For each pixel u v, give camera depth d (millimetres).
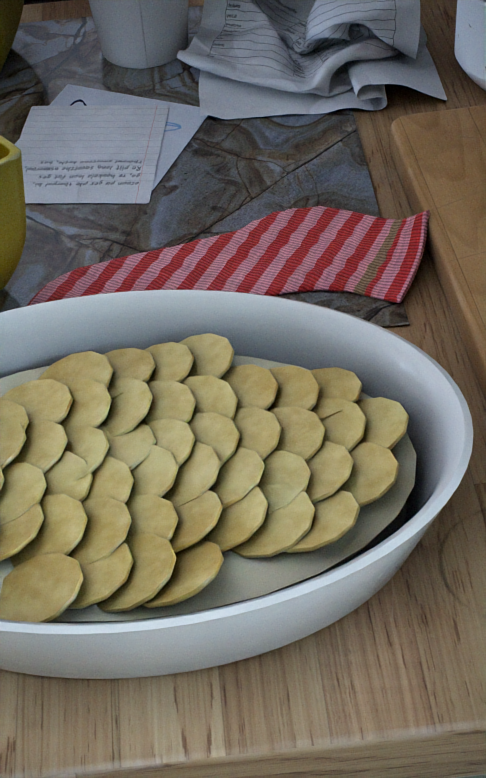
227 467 582
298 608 526
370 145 818
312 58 887
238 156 815
